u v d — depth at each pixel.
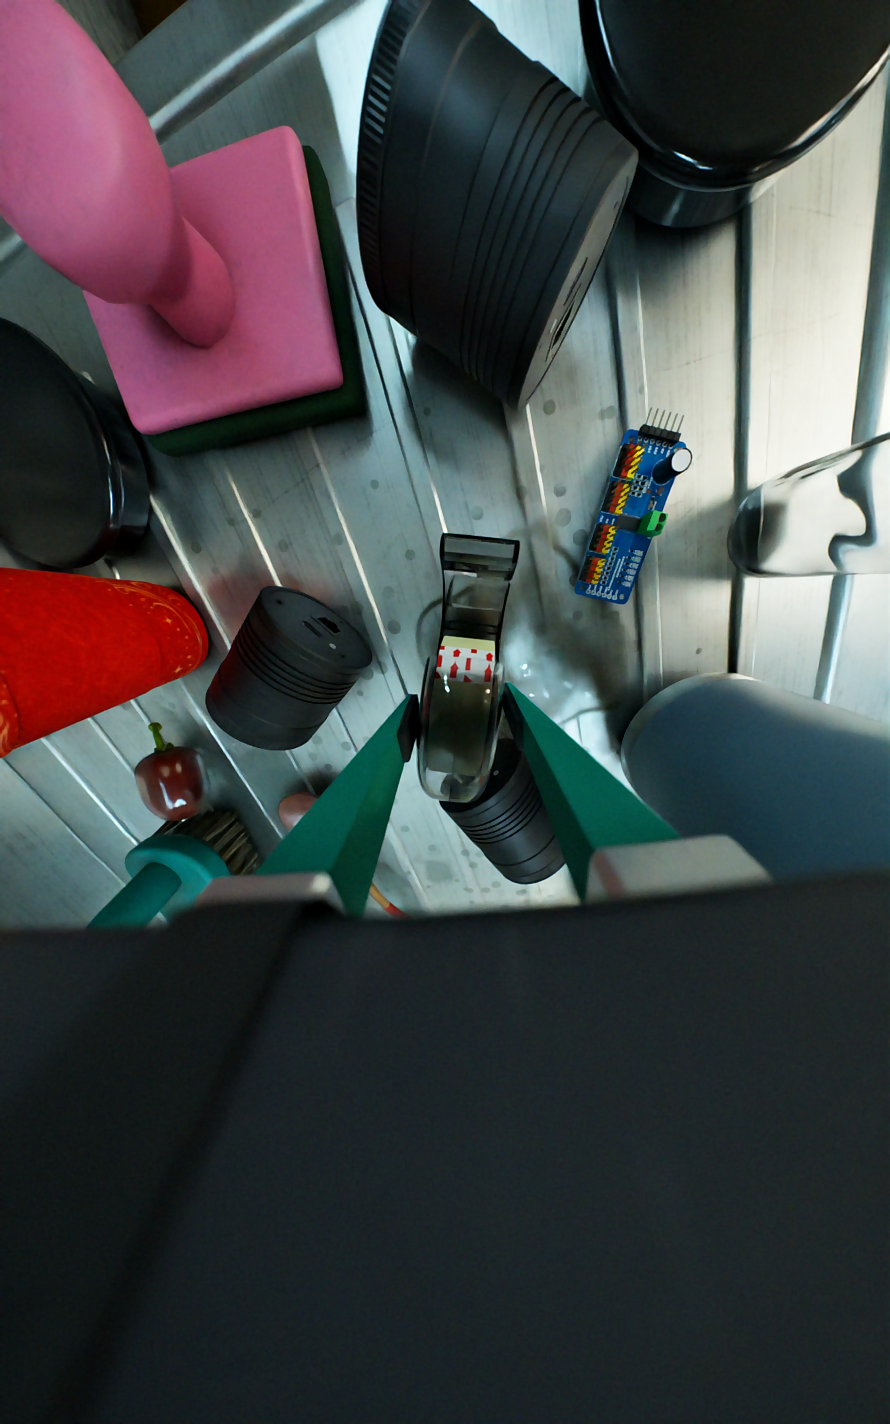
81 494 0.115
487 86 0.052
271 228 0.083
